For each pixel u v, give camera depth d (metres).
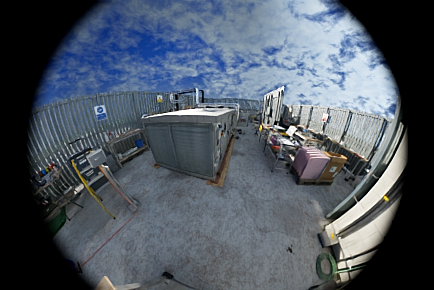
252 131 4.851
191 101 5.776
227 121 2.228
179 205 1.122
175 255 0.509
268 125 2.896
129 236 0.522
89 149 0.546
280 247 0.530
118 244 0.366
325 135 2.086
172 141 1.425
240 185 1.520
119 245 0.362
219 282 0.295
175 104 4.303
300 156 1.436
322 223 0.559
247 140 3.550
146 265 0.313
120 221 0.636
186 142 1.377
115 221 0.598
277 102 2.694
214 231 0.821
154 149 1.696
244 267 0.420
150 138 1.597
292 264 0.305
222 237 0.752
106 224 0.487
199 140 1.293
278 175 1.683
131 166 1.796
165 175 1.678
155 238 0.627
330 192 0.948
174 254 0.517
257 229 0.803
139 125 2.507
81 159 0.593
